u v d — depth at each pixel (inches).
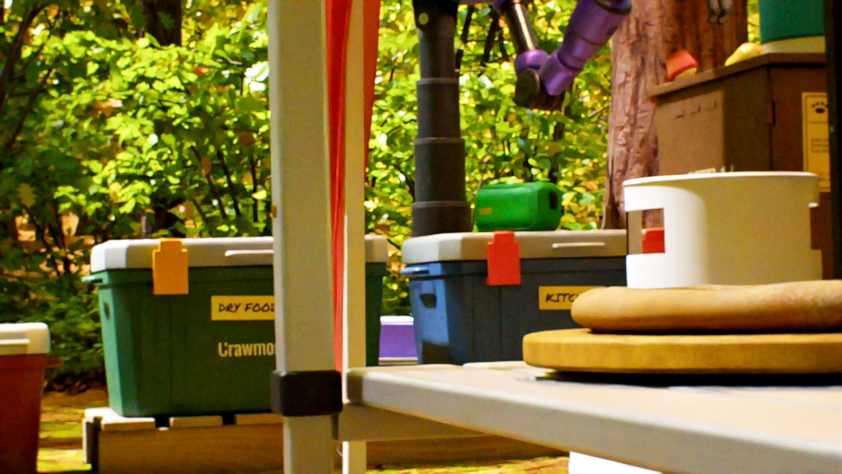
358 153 94.07
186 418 151.81
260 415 153.26
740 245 70.19
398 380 35.91
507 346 160.32
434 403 33.22
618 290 32.32
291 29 39.54
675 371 29.45
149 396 152.95
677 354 29.40
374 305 157.96
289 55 39.51
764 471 19.96
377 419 39.85
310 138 39.55
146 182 298.98
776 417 22.21
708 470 21.42
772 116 167.24
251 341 154.98
